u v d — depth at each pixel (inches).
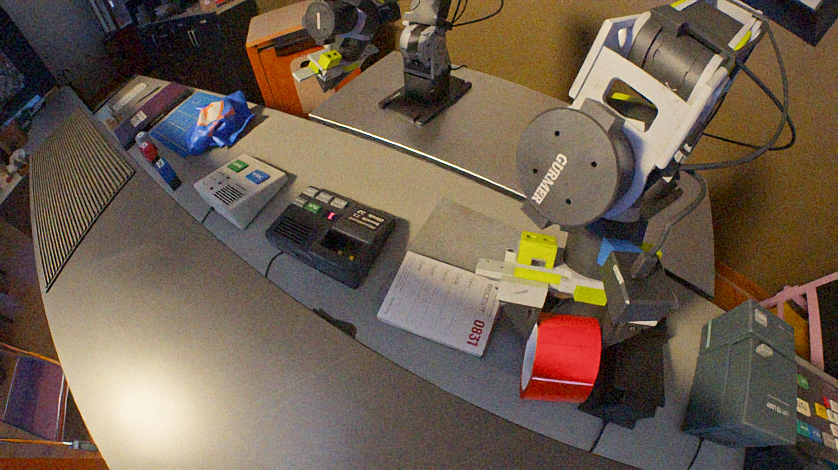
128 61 108.51
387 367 7.47
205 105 25.52
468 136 25.03
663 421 12.27
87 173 12.42
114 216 10.54
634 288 6.19
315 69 18.14
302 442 6.38
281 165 23.48
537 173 6.39
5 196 25.35
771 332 9.35
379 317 16.31
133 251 9.45
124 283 8.68
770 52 19.31
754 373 8.48
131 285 8.64
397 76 30.48
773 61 19.70
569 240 9.52
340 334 7.94
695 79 4.90
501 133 25.23
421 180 22.04
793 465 5.96
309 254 16.41
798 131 22.09
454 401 6.96
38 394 28.75
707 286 16.92
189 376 7.10
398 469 6.06
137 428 5.93
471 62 53.98
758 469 7.85
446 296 16.75
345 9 13.82
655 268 6.54
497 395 14.49
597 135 5.08
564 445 6.08
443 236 19.47
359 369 7.45
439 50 22.80
